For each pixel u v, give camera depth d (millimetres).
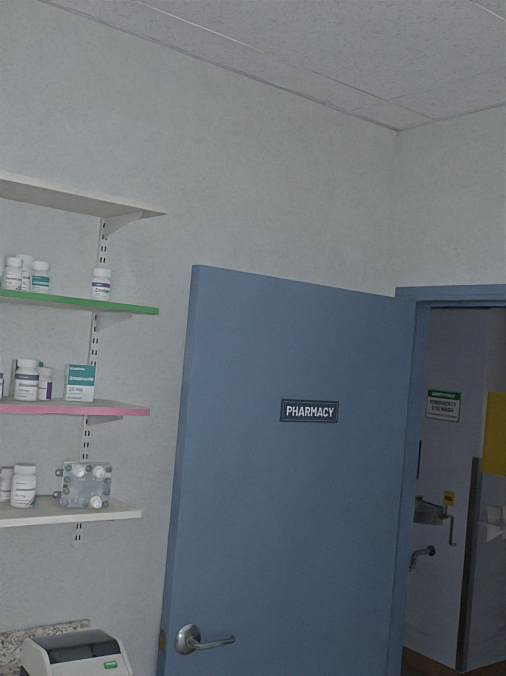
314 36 2045
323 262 2605
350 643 2504
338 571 2457
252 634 2252
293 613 2347
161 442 2244
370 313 2498
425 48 2061
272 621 2297
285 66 2272
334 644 2460
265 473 2257
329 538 2427
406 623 4602
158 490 2244
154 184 2195
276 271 2482
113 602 2169
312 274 2577
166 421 2251
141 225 2174
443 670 4360
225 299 2143
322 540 2409
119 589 2179
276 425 2275
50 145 2002
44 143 1991
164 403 2245
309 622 2389
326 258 2613
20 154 1954
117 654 1776
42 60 1979
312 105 2546
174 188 2236
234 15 1959
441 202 2603
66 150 2029
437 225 2609
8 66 1926
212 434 2135
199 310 2092
